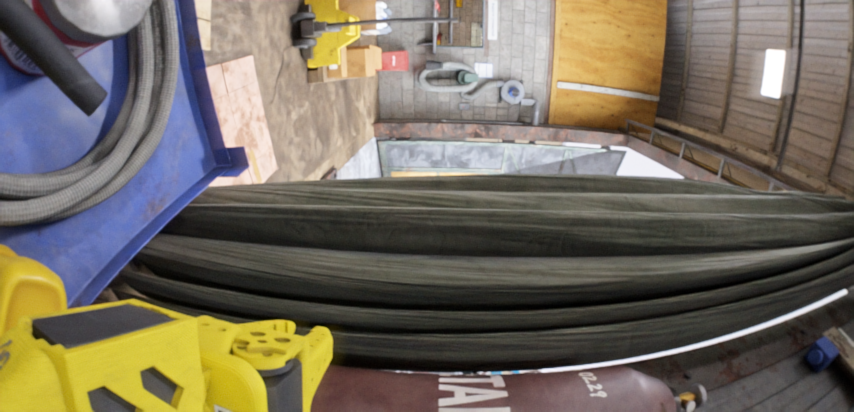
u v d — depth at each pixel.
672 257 0.618
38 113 0.112
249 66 1.381
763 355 0.560
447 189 0.872
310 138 2.294
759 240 0.629
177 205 0.281
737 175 2.528
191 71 0.294
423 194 0.830
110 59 0.177
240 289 0.749
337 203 0.825
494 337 0.520
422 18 1.693
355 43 2.849
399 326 0.579
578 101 4.571
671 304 0.503
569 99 4.574
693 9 3.671
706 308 0.524
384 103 4.852
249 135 1.462
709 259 0.567
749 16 2.534
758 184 2.253
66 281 0.144
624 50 4.096
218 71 1.142
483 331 0.575
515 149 4.628
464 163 4.899
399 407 0.387
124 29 0.113
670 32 4.444
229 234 0.751
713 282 0.567
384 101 4.838
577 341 0.511
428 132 4.512
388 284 0.608
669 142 4.055
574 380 0.416
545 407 0.372
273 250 0.704
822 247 0.464
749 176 2.527
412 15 4.211
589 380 0.410
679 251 0.666
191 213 0.713
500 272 0.607
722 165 2.317
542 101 4.652
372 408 0.384
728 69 3.188
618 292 0.586
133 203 0.229
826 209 0.699
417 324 0.569
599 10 3.869
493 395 0.403
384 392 0.412
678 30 4.212
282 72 1.752
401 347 0.547
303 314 0.591
